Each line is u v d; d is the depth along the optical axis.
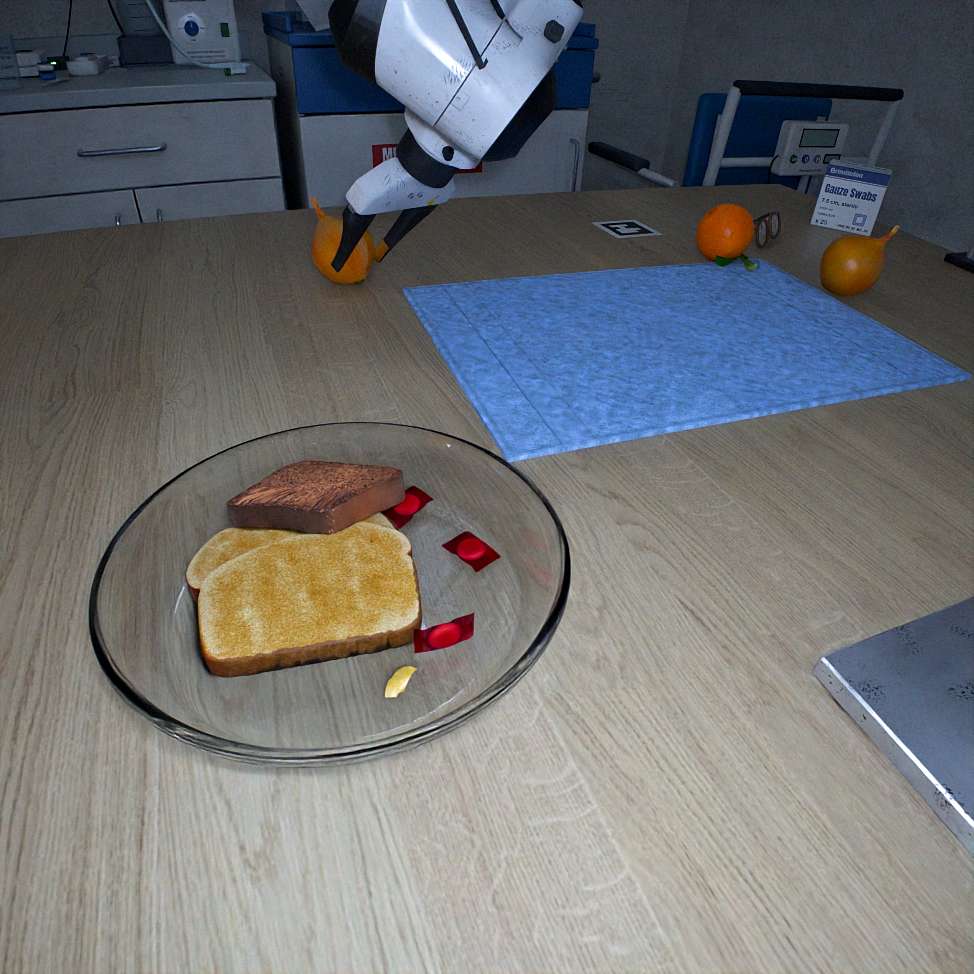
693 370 0.640
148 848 0.276
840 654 0.354
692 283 0.833
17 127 1.180
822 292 0.832
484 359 0.641
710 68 2.011
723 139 1.317
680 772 0.315
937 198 1.440
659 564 0.429
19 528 0.433
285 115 1.522
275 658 0.325
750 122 1.467
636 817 0.297
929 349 0.719
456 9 0.439
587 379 0.617
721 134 1.311
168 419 0.545
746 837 0.290
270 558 0.368
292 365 0.627
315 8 1.291
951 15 1.308
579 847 0.285
